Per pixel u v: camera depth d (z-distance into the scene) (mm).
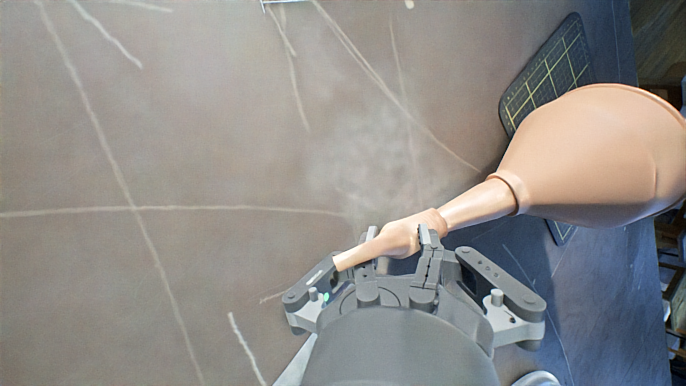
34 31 146
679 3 2561
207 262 201
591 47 394
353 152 243
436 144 286
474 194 265
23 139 150
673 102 1997
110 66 162
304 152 223
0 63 142
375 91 244
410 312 92
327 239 244
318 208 235
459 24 277
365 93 240
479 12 287
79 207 164
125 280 180
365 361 77
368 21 232
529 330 116
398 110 258
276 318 232
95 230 169
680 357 4368
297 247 232
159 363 196
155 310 190
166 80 175
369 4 230
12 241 153
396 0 241
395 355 77
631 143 208
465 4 277
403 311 93
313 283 160
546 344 460
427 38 262
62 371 172
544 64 345
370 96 243
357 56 232
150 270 186
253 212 211
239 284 214
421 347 79
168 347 197
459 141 300
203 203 194
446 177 299
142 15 165
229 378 221
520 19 317
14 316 158
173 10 171
